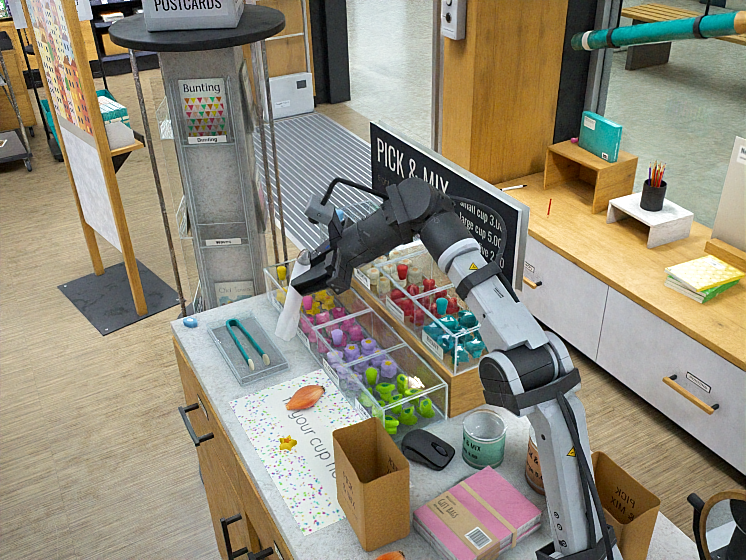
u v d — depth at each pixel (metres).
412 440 1.240
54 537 2.207
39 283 3.476
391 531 1.095
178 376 2.848
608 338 2.629
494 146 3.129
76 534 2.215
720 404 2.251
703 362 2.264
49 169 4.676
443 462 1.221
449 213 0.920
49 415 2.676
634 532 0.995
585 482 0.819
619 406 2.631
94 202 3.129
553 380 0.861
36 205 4.220
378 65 6.519
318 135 5.049
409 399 1.364
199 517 2.256
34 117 5.091
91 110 2.703
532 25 2.932
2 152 4.616
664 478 2.337
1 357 2.986
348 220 1.057
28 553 2.160
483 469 1.182
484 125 3.049
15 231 3.946
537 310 2.970
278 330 1.089
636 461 2.402
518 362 0.829
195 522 2.240
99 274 3.508
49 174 4.606
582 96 3.242
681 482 2.321
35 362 2.950
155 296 3.337
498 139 3.122
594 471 1.104
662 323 2.372
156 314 3.222
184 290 3.386
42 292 3.406
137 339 3.066
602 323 2.641
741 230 2.562
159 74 6.472
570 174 3.203
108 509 2.294
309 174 4.479
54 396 2.767
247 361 1.468
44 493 2.357
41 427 2.623
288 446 1.272
